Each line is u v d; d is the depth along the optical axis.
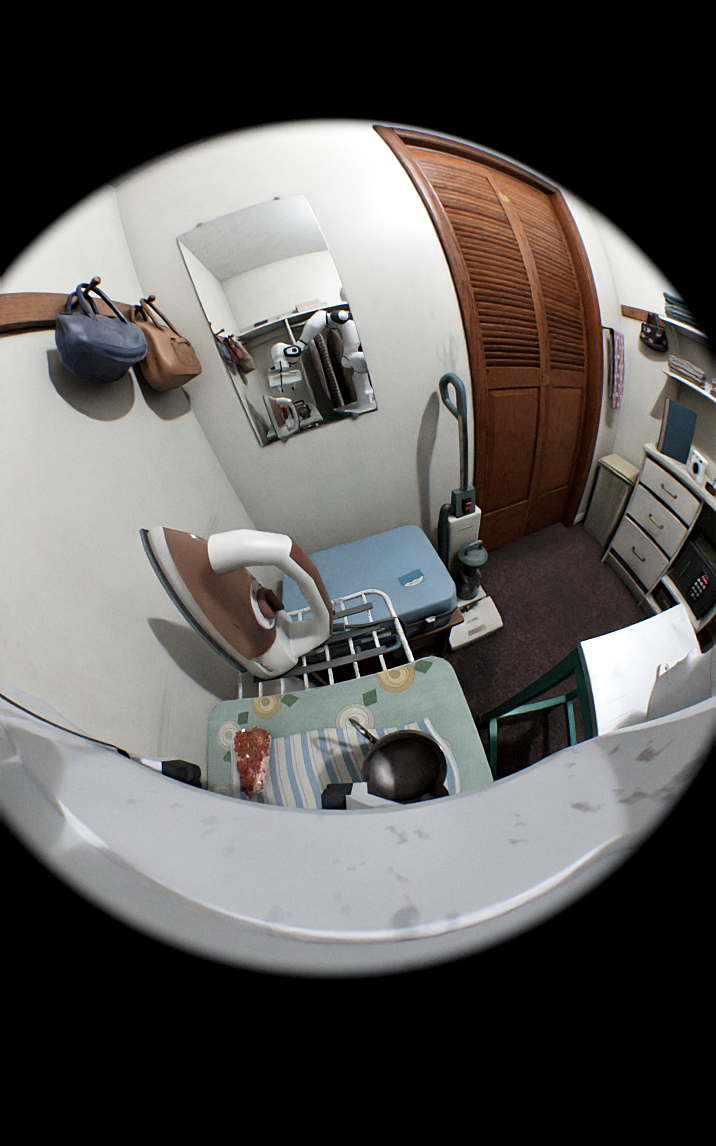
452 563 1.020
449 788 0.157
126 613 0.271
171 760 0.064
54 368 0.133
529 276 0.341
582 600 0.918
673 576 0.400
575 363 0.596
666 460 0.326
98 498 0.259
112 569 0.267
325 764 0.215
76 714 0.127
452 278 0.404
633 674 0.148
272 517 0.935
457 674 0.970
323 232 0.297
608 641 0.211
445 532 0.902
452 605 0.654
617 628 0.694
